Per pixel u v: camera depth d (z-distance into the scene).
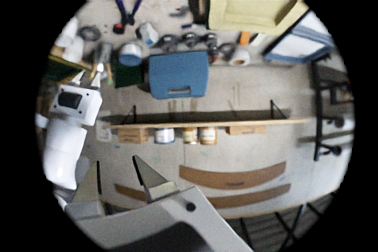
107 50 0.430
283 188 0.786
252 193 0.812
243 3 0.249
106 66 0.492
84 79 0.796
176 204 0.059
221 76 0.816
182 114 0.849
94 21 0.277
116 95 0.896
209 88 0.826
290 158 0.782
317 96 0.647
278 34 0.338
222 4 0.245
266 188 0.806
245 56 0.600
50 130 0.115
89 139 0.943
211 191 0.847
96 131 0.927
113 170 0.925
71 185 0.137
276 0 0.207
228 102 0.817
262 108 0.795
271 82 0.782
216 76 0.819
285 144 0.784
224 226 0.052
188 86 0.639
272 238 1.580
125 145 0.901
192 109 0.842
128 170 0.908
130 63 0.550
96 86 0.196
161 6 0.295
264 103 0.793
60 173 0.113
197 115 0.840
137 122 0.884
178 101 0.849
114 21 0.315
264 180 0.801
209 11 0.279
